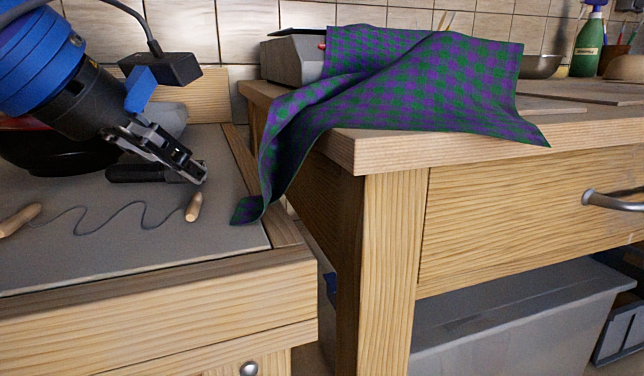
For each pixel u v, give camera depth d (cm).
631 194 41.3
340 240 34.1
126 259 27.4
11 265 26.5
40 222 33.4
